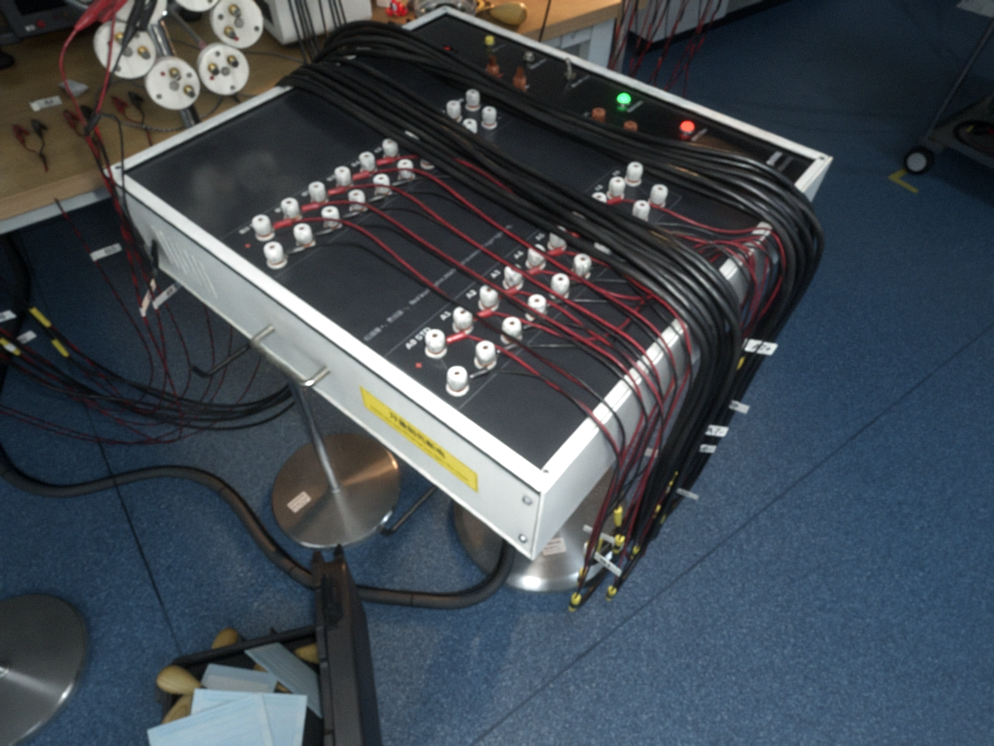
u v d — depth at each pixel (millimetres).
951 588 1363
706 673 1251
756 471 1530
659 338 460
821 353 1763
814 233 582
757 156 612
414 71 701
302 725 997
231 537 1406
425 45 689
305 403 1178
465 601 1301
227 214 545
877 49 2876
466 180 548
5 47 1158
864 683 1244
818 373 1719
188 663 1124
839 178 2267
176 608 1310
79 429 1571
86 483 1457
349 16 1176
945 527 1449
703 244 515
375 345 458
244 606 1315
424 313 478
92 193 1006
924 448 1578
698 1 2685
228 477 1496
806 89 2647
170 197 558
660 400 441
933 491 1505
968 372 1730
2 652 1226
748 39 2915
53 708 1170
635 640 1286
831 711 1213
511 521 454
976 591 1360
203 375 605
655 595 1343
